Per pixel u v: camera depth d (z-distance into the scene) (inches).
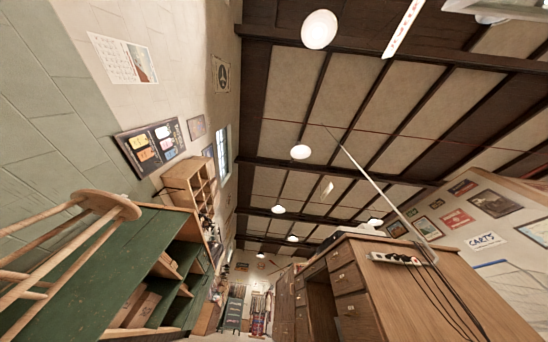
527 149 162.15
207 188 93.67
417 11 63.60
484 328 26.69
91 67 34.47
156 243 39.34
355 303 32.08
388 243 39.93
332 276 42.68
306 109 155.41
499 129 151.56
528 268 73.35
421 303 28.94
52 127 30.55
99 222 25.72
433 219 117.46
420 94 136.64
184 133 74.83
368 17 107.97
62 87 30.70
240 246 443.37
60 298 28.49
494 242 85.32
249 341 107.45
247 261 428.91
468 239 95.87
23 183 28.47
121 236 39.93
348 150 183.54
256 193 259.78
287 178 227.79
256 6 109.48
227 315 161.51
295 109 155.39
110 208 30.88
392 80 130.73
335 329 50.25
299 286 65.63
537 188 82.28
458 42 112.26
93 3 32.47
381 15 106.73
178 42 58.17
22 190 28.54
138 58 44.44
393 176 197.27
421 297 29.82
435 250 39.63
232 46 108.49
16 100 25.75
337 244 43.89
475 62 105.00
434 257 37.81
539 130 146.37
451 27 107.47
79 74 32.76
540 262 70.68
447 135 155.39
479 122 148.92
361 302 30.57
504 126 149.26
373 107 147.64
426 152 172.72
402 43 111.57
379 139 169.53
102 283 31.08
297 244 367.54
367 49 105.64
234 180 218.51
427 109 143.54
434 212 117.84
